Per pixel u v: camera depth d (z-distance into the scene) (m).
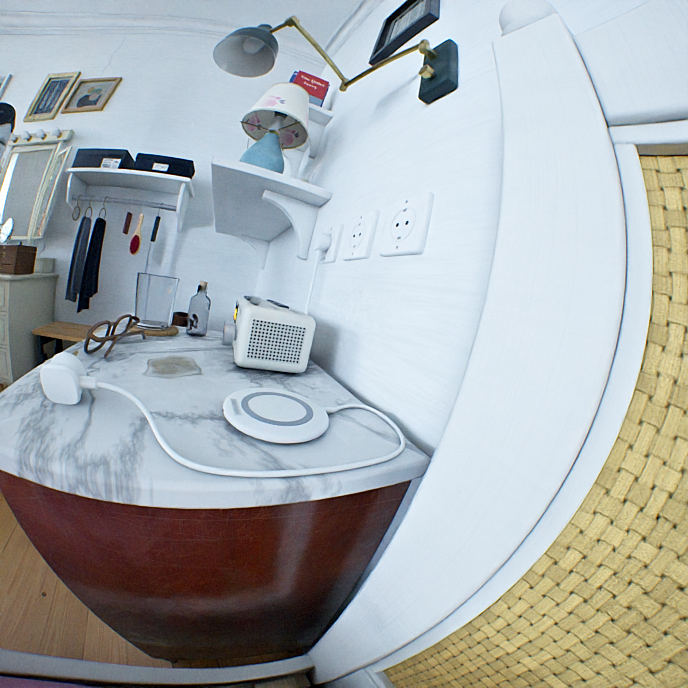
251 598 0.171
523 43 0.050
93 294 0.916
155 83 0.715
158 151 0.921
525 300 0.089
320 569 0.197
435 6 0.173
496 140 0.172
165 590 0.126
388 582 0.124
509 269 0.096
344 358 0.396
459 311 0.217
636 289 0.051
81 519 0.088
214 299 1.300
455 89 0.208
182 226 1.119
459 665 0.064
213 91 0.909
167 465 0.116
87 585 0.087
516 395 0.088
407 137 0.302
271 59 0.265
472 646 0.068
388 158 0.344
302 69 1.054
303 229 0.603
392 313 0.305
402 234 0.288
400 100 0.321
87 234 0.795
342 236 0.459
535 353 0.083
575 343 0.068
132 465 0.104
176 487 0.106
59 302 0.875
